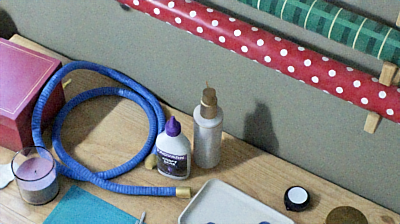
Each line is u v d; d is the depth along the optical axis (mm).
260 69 1382
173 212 1449
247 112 1497
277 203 1466
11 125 1435
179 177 1484
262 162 1524
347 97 1158
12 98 1444
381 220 1447
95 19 1543
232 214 1444
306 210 1457
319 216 1450
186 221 1433
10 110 1426
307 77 1174
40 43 1724
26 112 1445
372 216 1452
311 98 1365
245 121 1522
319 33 1095
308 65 1169
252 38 1198
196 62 1468
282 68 1190
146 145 1523
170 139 1402
